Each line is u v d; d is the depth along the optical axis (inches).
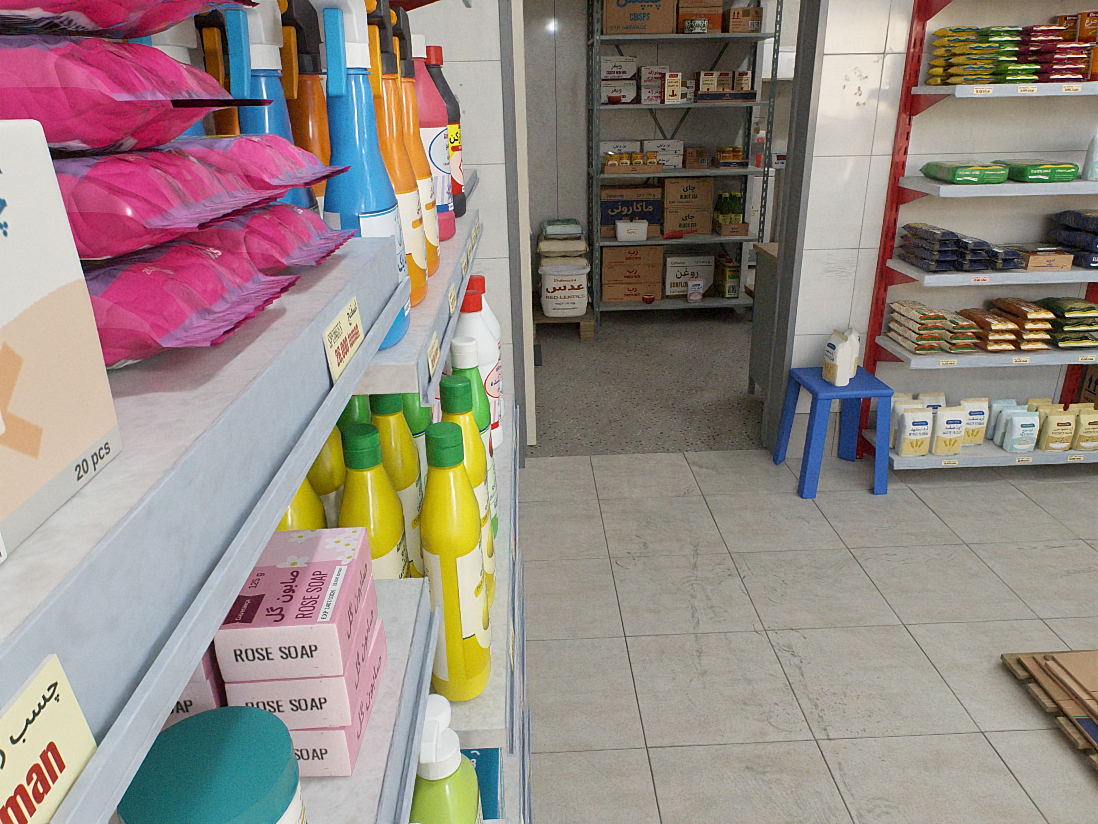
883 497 114.03
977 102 106.90
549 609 90.42
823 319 117.86
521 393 120.12
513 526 42.54
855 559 99.16
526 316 124.14
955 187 98.64
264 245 12.94
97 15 8.60
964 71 94.73
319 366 11.55
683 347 183.83
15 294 5.71
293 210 14.90
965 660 81.04
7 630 4.80
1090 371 120.29
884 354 116.09
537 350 182.93
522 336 121.91
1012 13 102.83
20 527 5.69
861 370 117.12
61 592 5.11
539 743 71.65
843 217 112.11
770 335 126.58
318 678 14.87
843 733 72.10
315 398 11.27
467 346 35.09
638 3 178.10
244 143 12.89
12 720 4.51
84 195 8.29
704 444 132.43
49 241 6.17
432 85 38.65
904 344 111.55
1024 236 114.37
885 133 107.93
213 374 9.29
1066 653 77.62
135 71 8.43
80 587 5.32
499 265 112.63
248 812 10.89
